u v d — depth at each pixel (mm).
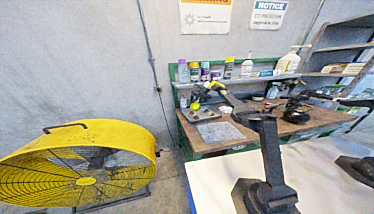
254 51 1032
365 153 513
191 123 781
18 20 611
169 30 794
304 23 999
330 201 349
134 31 752
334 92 1234
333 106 1081
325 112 824
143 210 835
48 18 632
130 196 933
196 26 816
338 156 506
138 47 806
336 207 334
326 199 355
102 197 817
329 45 1183
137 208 849
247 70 876
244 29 908
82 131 619
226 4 787
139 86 959
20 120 885
